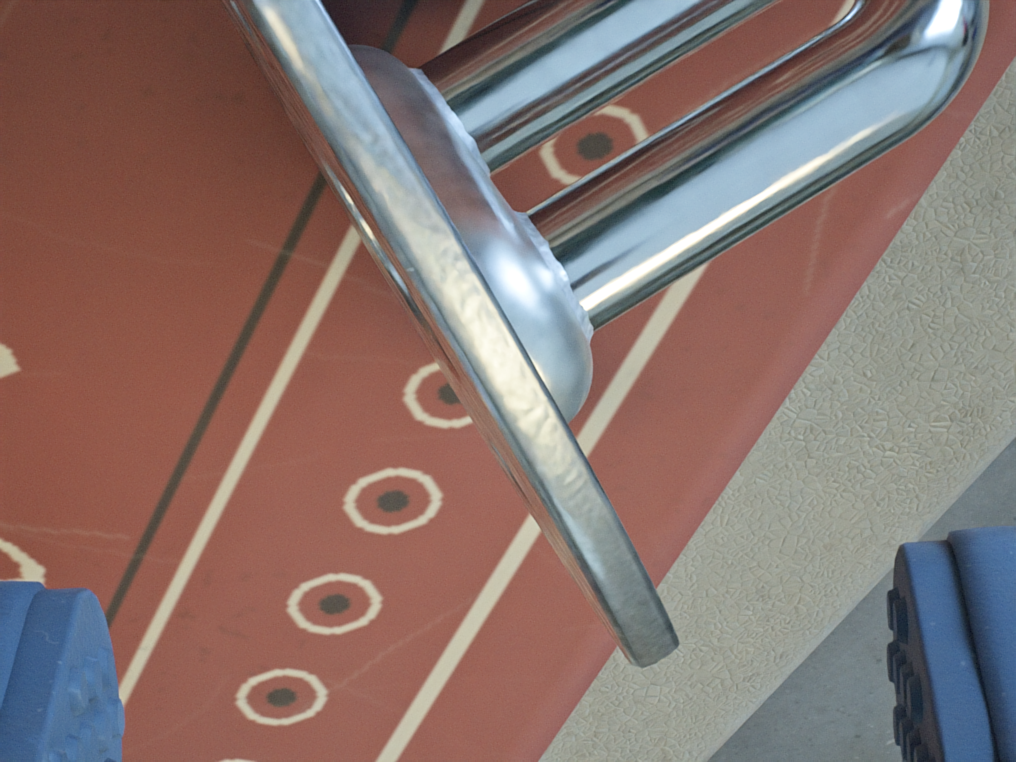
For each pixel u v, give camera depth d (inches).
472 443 12.09
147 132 10.60
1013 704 6.38
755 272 11.57
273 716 13.28
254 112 10.60
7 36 10.18
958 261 11.70
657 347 11.81
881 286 11.75
